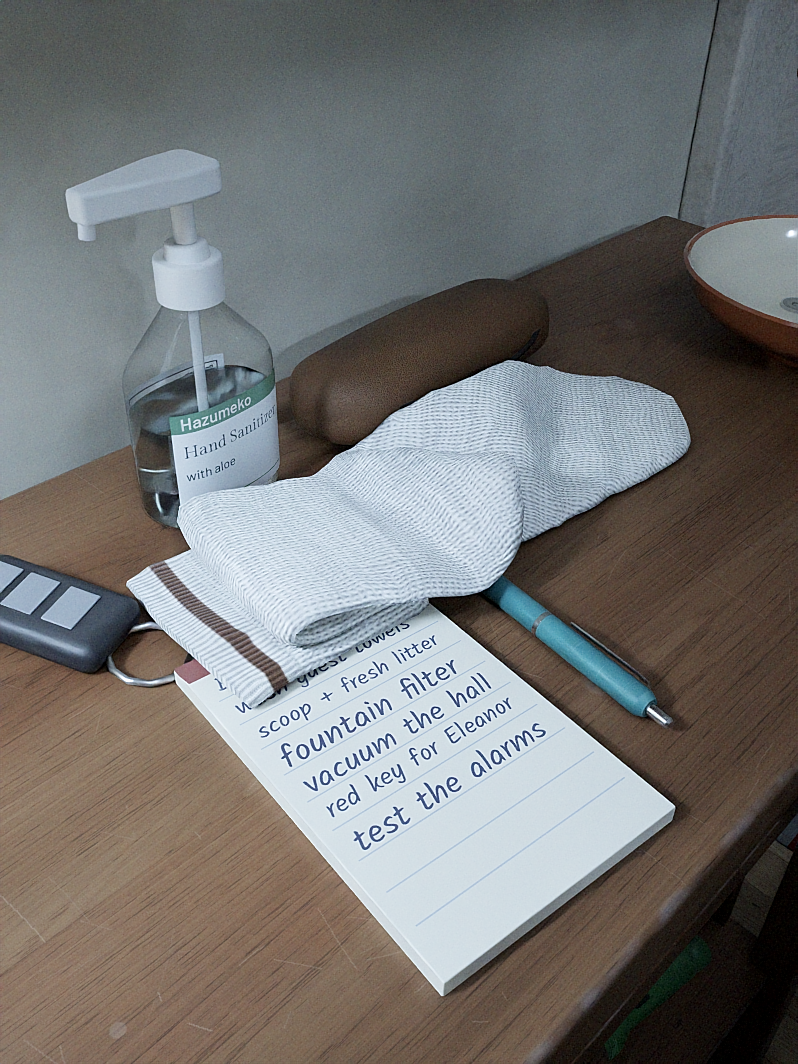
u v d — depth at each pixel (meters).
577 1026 0.262
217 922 0.278
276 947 0.273
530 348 0.515
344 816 0.298
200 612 0.360
